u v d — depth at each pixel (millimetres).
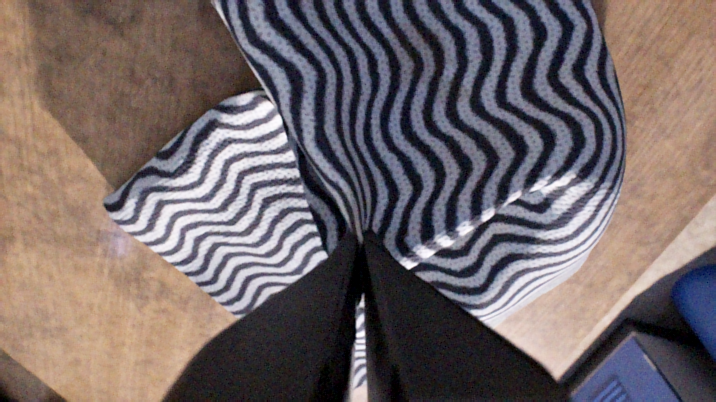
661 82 157
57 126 163
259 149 157
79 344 228
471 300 167
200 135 149
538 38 134
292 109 115
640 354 1295
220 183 164
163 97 157
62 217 185
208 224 179
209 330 223
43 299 210
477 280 163
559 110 125
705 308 1251
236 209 174
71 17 143
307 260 191
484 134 130
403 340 63
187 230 181
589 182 122
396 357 60
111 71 152
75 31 145
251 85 156
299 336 64
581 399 1460
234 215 176
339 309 74
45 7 141
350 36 129
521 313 220
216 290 207
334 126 115
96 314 216
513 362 58
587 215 131
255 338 64
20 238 190
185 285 207
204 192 166
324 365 58
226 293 208
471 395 51
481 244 159
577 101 125
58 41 146
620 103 132
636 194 183
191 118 162
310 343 62
